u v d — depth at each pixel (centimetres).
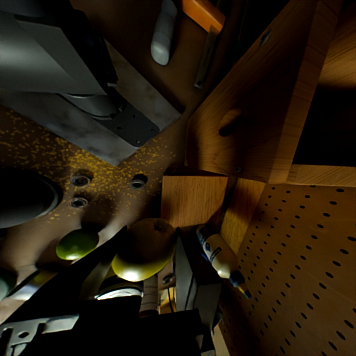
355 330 11.3
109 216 22.5
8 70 6.0
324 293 13.5
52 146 17.1
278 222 19.5
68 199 19.5
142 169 22.2
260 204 23.1
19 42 5.2
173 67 19.4
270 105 6.4
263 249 21.0
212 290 7.3
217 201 28.5
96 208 21.4
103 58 8.5
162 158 22.9
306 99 5.8
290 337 15.5
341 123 11.4
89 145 17.5
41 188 16.1
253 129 7.5
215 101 12.3
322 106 12.7
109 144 18.4
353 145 10.7
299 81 5.3
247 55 8.1
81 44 6.5
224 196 31.3
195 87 21.4
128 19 16.1
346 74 8.3
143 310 21.1
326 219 14.5
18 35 5.1
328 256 13.8
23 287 17.2
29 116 14.7
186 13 17.7
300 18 5.1
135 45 17.1
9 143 15.5
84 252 18.0
